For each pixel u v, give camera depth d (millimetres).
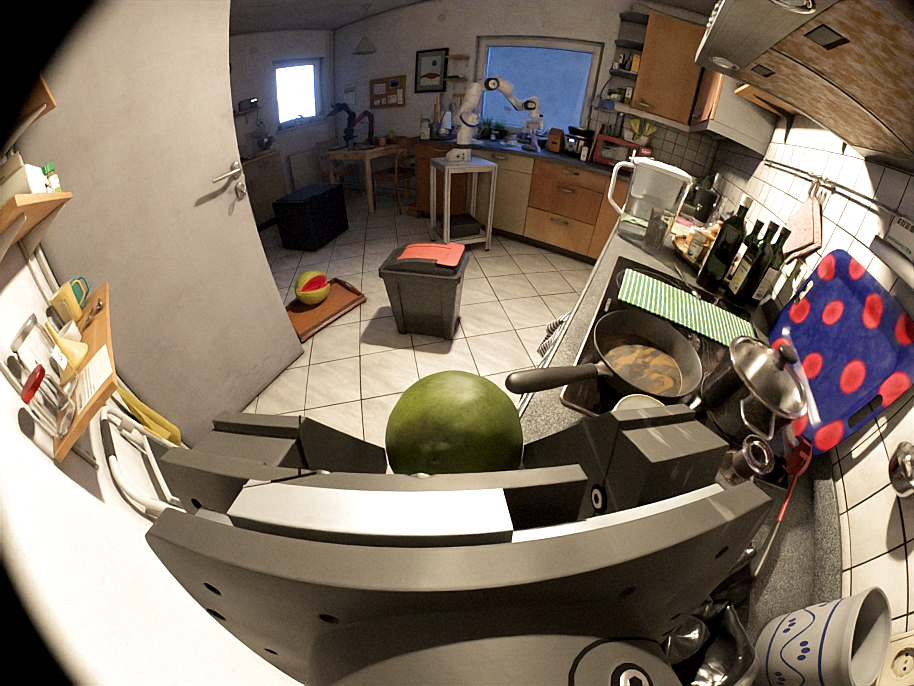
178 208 586
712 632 192
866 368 290
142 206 440
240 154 2024
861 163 291
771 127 783
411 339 1699
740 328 631
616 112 1988
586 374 403
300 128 2659
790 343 547
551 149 2276
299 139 2745
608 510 67
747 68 284
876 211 271
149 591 133
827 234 467
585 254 2469
